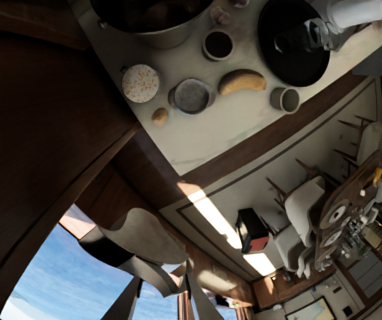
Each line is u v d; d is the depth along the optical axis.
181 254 0.151
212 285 1.504
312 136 1.529
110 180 1.227
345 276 1.647
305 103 1.391
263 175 1.633
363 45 0.367
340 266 1.921
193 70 0.384
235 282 2.133
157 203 1.647
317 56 0.380
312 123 1.474
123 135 0.340
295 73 0.396
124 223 0.114
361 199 0.993
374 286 0.957
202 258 1.794
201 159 0.468
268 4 0.314
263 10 0.318
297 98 0.377
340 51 0.378
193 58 0.373
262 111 0.433
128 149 1.410
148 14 0.322
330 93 1.372
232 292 1.774
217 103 0.417
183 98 0.404
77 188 0.155
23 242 0.065
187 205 1.684
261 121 0.443
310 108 1.414
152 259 0.102
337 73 0.405
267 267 2.598
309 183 1.192
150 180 1.538
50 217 0.103
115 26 0.170
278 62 0.384
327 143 1.588
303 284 2.019
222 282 1.764
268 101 0.425
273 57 0.378
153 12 0.321
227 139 0.453
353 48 0.373
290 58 0.381
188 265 0.161
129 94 0.297
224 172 1.571
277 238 1.435
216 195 1.666
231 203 1.730
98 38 0.330
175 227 1.796
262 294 2.326
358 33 0.350
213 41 0.361
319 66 0.391
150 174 1.514
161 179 1.542
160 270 0.104
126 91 0.295
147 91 0.298
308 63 0.387
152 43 0.271
